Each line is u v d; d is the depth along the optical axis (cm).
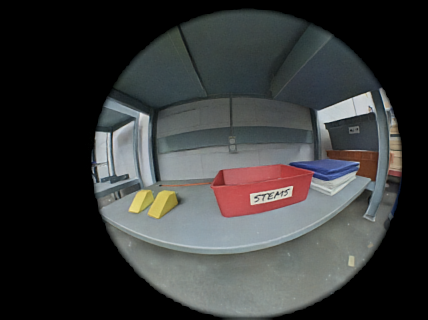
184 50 14.1
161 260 15.1
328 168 23.4
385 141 13.9
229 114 59.4
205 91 49.0
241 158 64.3
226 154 62.4
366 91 13.1
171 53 13.5
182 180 54.1
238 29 11.2
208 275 15.8
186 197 30.2
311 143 71.6
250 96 59.6
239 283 14.1
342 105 78.1
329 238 23.6
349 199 16.9
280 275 15.6
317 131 66.9
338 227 26.7
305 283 10.2
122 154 43.0
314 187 29.6
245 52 22.8
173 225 14.8
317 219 14.9
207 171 61.6
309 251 21.8
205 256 23.7
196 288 10.0
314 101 39.2
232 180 37.8
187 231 14.1
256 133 61.5
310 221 15.1
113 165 35.4
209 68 29.8
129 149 45.2
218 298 8.3
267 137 63.0
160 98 38.7
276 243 13.0
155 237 9.7
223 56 23.9
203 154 59.9
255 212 20.9
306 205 21.3
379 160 18.6
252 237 13.9
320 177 26.3
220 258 23.9
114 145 37.9
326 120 73.8
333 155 62.3
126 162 45.4
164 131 52.2
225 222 18.4
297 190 22.0
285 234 13.5
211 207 24.7
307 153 72.9
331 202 19.0
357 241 13.9
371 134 25.7
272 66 31.2
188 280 11.9
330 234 25.3
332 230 26.9
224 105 57.9
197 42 13.5
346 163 27.0
